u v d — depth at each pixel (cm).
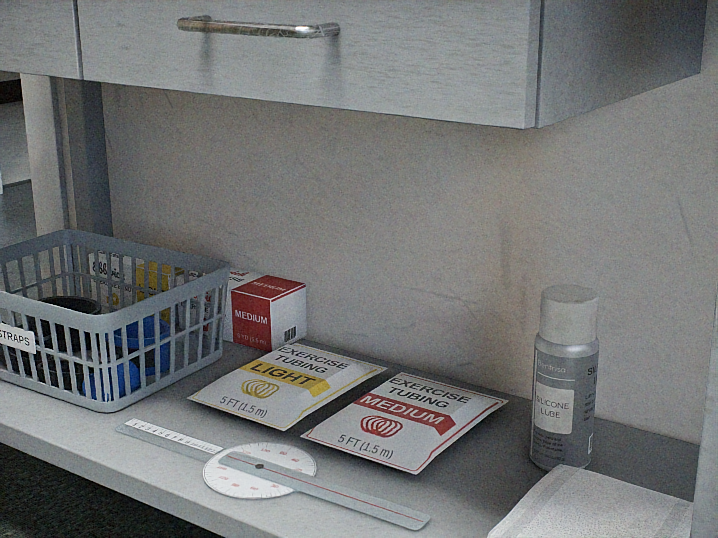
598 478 99.2
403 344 137.6
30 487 144.9
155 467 109.7
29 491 143.9
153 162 156.2
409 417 114.0
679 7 90.9
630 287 116.8
